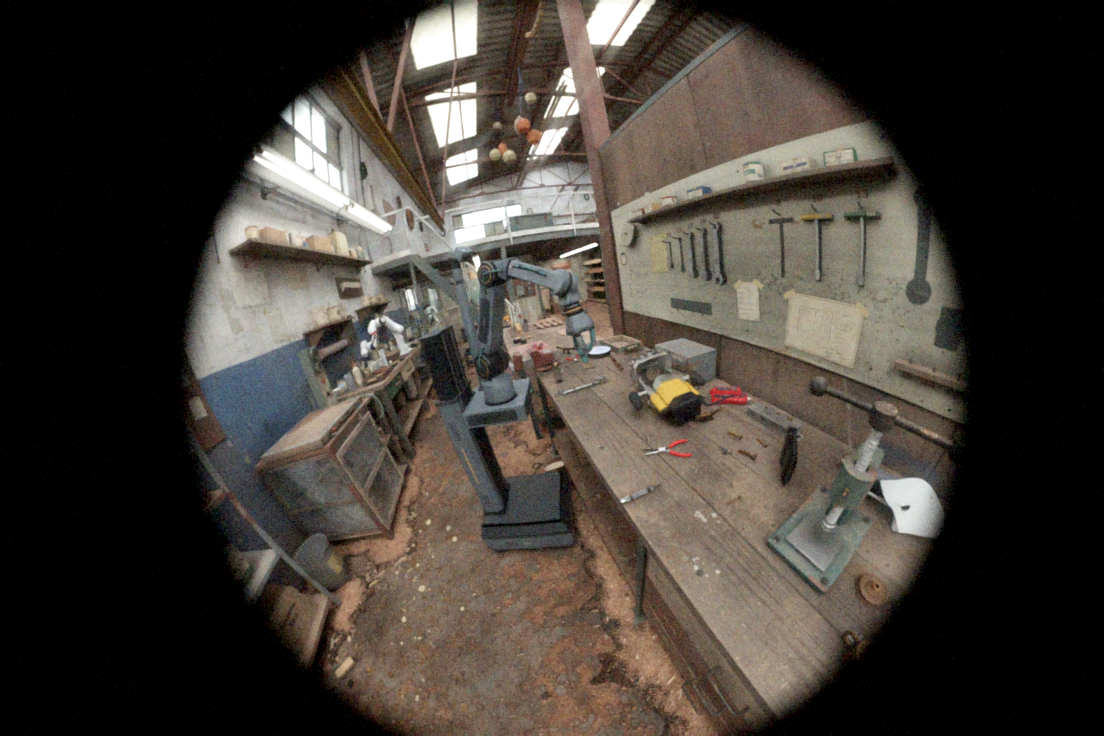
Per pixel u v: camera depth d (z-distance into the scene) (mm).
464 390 1177
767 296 775
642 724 460
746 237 768
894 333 376
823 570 280
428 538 1439
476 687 621
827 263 515
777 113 433
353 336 2716
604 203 1632
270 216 1134
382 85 2124
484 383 1122
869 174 288
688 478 648
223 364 781
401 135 3703
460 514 1650
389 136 1027
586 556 1277
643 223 1307
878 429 223
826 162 350
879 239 344
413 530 1498
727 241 860
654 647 742
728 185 736
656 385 960
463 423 1121
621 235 1540
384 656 673
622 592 1027
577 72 1184
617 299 1919
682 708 483
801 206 520
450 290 4119
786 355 780
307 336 1755
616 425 947
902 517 274
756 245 741
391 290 4384
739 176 674
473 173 7727
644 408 1022
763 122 492
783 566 346
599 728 468
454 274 1095
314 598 769
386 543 1351
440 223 3094
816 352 637
